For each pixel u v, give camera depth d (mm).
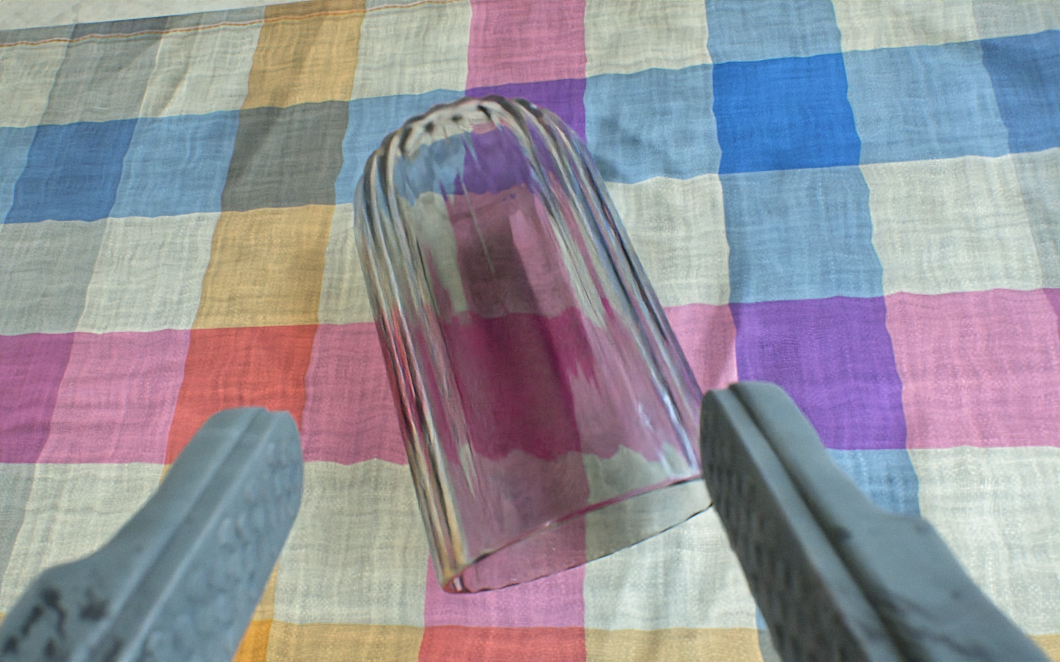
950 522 176
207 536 77
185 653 71
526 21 257
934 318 195
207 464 89
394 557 192
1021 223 202
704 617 175
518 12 259
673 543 183
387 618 186
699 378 198
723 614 175
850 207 212
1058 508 173
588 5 256
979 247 201
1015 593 168
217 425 98
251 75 267
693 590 178
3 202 260
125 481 211
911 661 58
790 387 194
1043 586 168
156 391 221
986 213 205
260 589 90
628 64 243
